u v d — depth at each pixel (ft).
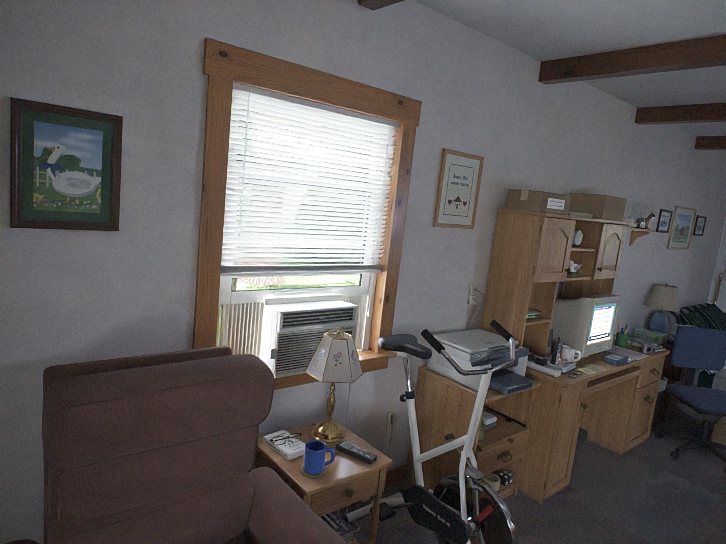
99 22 5.093
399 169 8.029
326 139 7.191
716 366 12.395
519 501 9.268
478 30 8.653
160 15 5.442
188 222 6.056
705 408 11.134
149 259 5.842
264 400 4.974
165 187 5.808
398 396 9.120
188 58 5.709
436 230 8.953
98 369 4.758
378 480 6.589
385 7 7.341
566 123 11.051
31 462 5.436
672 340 15.161
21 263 5.044
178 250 6.041
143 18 5.342
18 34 4.697
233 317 6.868
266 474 5.737
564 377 9.122
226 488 5.030
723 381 14.979
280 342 6.868
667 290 15.128
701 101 11.756
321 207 7.341
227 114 6.060
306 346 7.166
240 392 4.759
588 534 8.520
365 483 6.417
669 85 10.725
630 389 11.367
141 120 5.513
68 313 5.400
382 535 7.929
